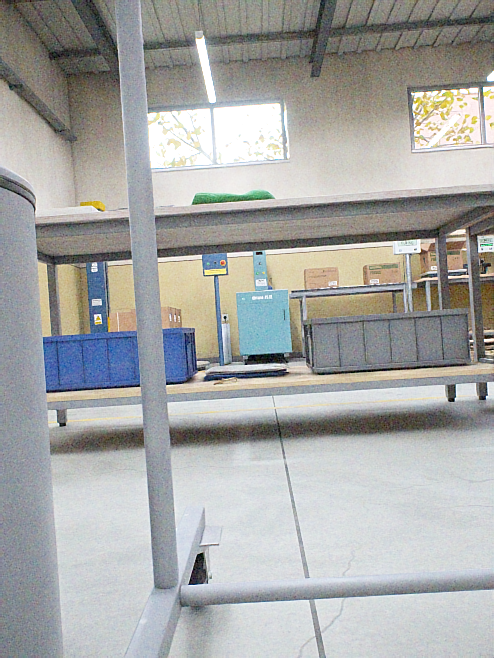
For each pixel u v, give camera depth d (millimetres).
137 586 890
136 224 576
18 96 5636
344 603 792
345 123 7154
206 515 1214
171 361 2102
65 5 5767
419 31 6767
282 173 7174
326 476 1462
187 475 1570
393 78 7138
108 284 7112
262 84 7179
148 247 578
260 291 6234
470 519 1085
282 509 1220
